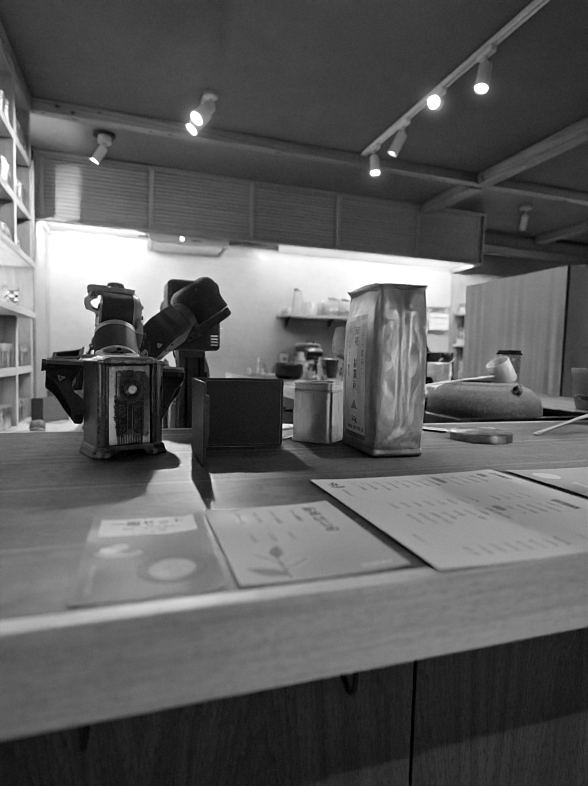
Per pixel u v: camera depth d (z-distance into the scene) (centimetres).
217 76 230.9
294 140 296.7
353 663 26.3
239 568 27.5
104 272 379.0
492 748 51.3
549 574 30.2
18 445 62.1
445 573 27.9
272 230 376.1
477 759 50.8
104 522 34.4
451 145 297.8
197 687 23.6
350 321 67.0
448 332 480.6
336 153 308.8
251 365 420.7
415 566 28.8
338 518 36.6
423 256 417.9
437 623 27.8
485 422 98.9
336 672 26.0
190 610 23.3
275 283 422.3
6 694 21.0
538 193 360.2
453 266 460.7
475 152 306.8
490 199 394.3
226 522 35.1
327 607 25.6
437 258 419.0
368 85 235.1
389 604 26.7
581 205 403.0
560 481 50.0
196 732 41.0
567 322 263.4
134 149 316.1
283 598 24.7
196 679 23.6
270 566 28.1
